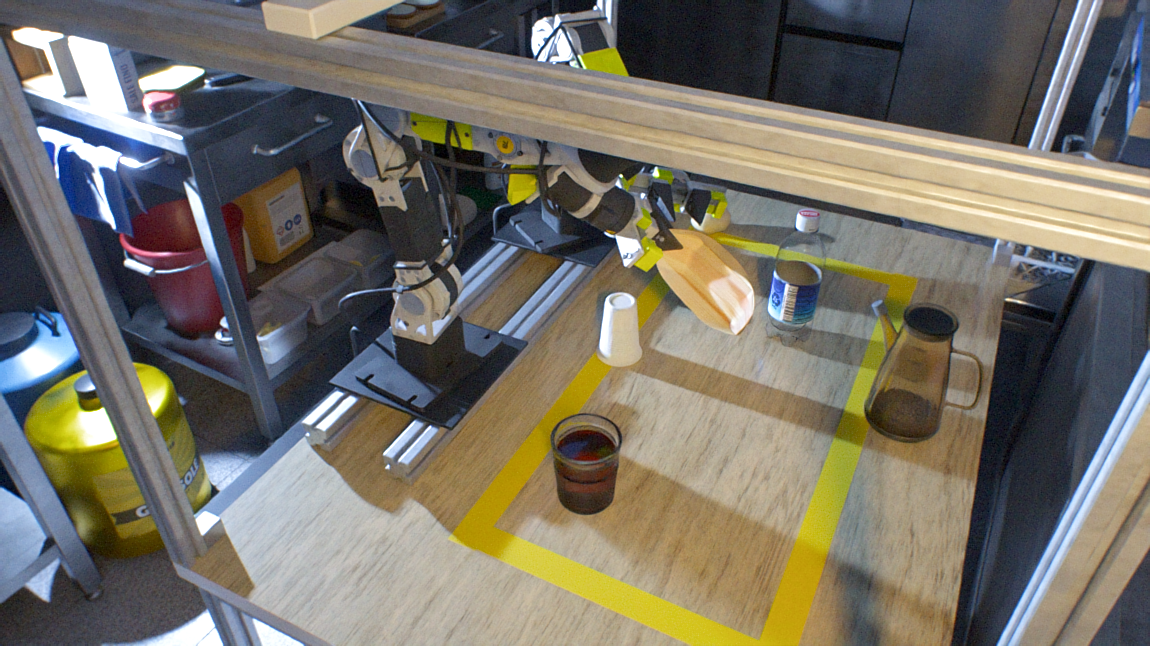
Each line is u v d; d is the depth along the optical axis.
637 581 0.963
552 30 1.284
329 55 0.458
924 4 3.055
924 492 1.071
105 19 0.536
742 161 0.382
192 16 0.493
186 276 2.079
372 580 0.963
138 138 1.673
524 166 0.950
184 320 2.176
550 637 0.905
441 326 1.152
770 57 3.438
